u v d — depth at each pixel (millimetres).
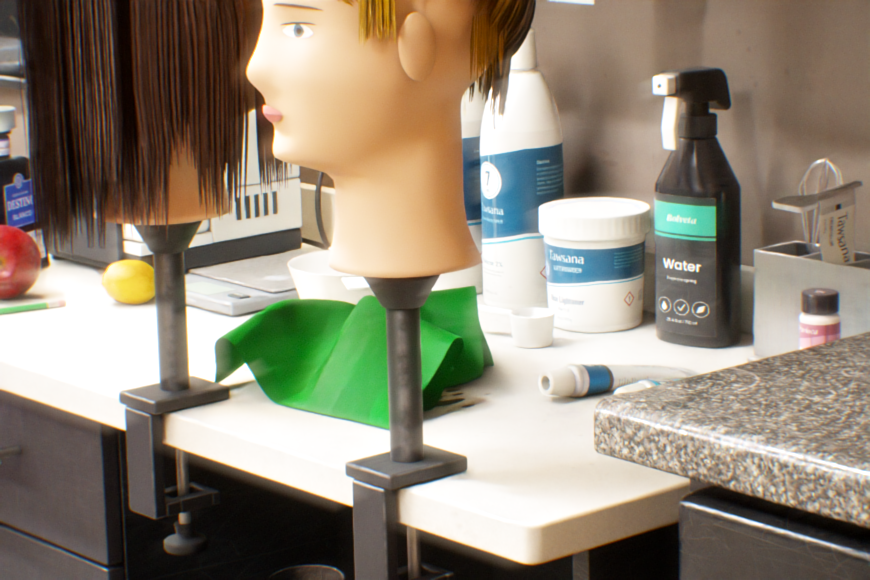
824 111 2285
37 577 2494
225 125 2057
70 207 2070
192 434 2126
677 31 2410
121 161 2044
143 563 2413
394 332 1916
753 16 2333
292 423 2104
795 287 2217
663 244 2326
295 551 2531
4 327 2482
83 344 2402
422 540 2638
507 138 2457
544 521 1824
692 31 2395
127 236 2671
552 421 2089
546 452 1999
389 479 1903
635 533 1882
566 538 1836
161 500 2163
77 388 2256
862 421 1687
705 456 1679
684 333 2326
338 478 1978
